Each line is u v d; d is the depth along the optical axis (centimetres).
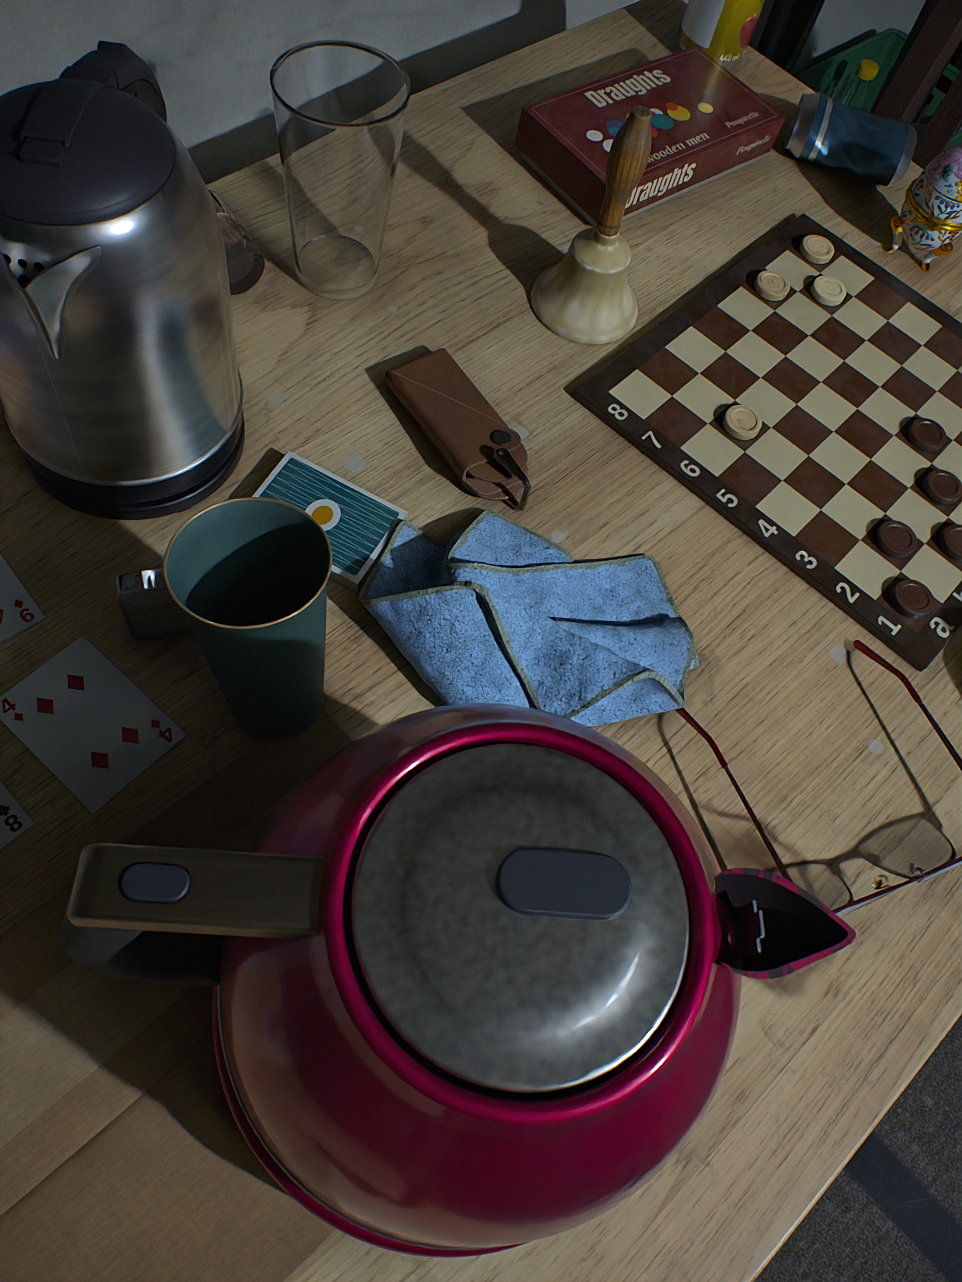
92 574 58.9
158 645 57.3
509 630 55.0
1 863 50.6
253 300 70.7
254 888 29.6
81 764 53.4
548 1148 28.1
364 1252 44.6
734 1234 46.8
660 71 82.8
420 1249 40.5
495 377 70.3
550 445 68.0
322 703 55.7
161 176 45.3
